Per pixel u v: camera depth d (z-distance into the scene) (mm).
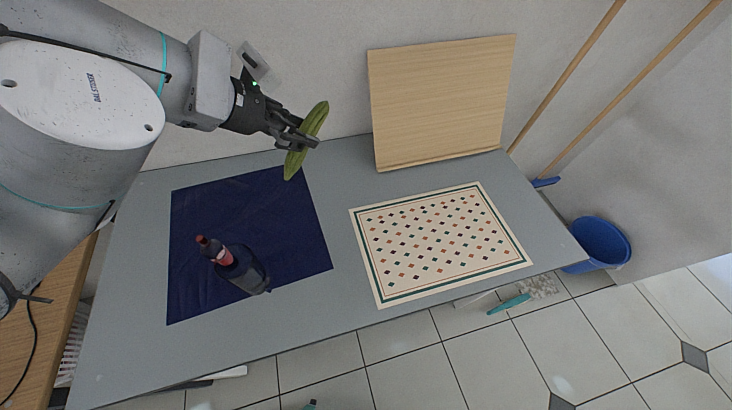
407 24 632
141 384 493
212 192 737
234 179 765
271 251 646
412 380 1173
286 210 712
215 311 567
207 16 515
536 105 1022
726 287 1455
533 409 1129
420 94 718
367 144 862
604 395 1165
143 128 220
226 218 692
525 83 906
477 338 1275
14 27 196
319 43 614
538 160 1416
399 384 1163
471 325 1306
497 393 1156
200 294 585
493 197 759
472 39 687
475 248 668
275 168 792
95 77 208
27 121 172
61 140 184
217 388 1136
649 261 1275
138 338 534
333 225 692
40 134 179
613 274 1450
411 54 666
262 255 639
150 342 531
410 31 648
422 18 630
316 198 738
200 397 1117
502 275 631
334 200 736
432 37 677
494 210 734
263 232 674
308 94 716
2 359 508
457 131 799
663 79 1093
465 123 794
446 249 664
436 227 698
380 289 603
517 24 711
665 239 1198
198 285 595
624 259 1275
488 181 791
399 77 684
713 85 967
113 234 659
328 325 559
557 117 1128
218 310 568
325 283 607
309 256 641
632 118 1221
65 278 596
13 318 548
